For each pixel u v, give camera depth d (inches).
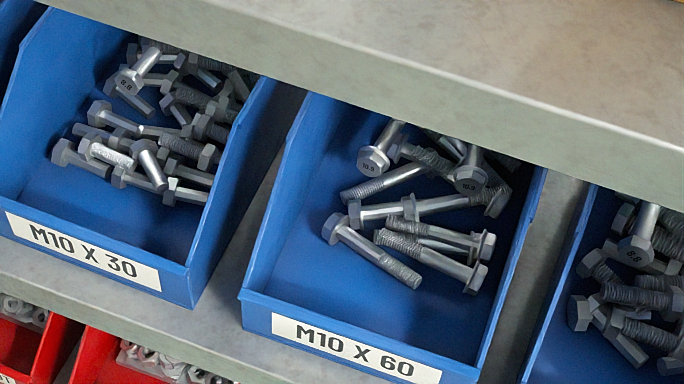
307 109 22.83
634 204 25.84
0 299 36.31
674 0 14.18
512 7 14.01
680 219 25.07
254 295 22.38
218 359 23.87
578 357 23.94
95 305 24.21
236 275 24.86
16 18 24.90
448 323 24.26
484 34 13.70
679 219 25.04
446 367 21.66
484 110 13.54
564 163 13.80
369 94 14.14
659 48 13.73
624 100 13.19
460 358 23.77
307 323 22.19
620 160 13.34
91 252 23.73
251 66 14.60
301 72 14.30
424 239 24.84
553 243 25.84
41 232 23.93
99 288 24.47
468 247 24.61
